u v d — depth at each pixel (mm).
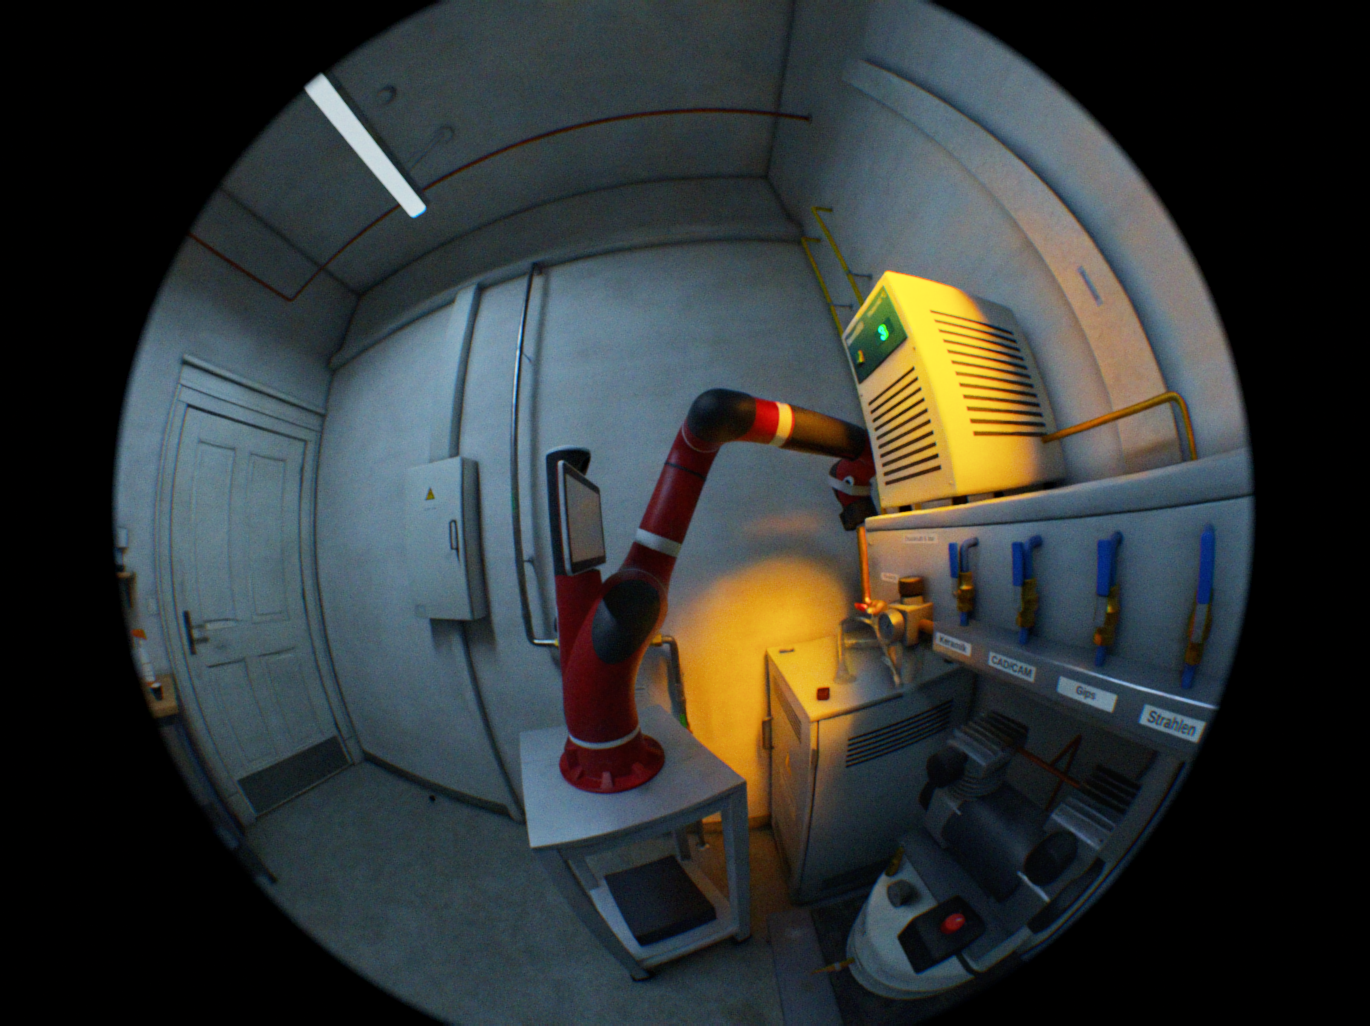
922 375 319
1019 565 157
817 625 1021
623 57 378
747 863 399
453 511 988
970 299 312
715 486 1071
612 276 1161
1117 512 80
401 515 1109
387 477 1129
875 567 461
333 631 1081
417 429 1139
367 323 1242
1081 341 201
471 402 1135
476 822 858
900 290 315
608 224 1198
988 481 290
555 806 361
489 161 810
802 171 857
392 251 1091
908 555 368
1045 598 148
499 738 1017
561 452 518
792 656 871
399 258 1179
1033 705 328
